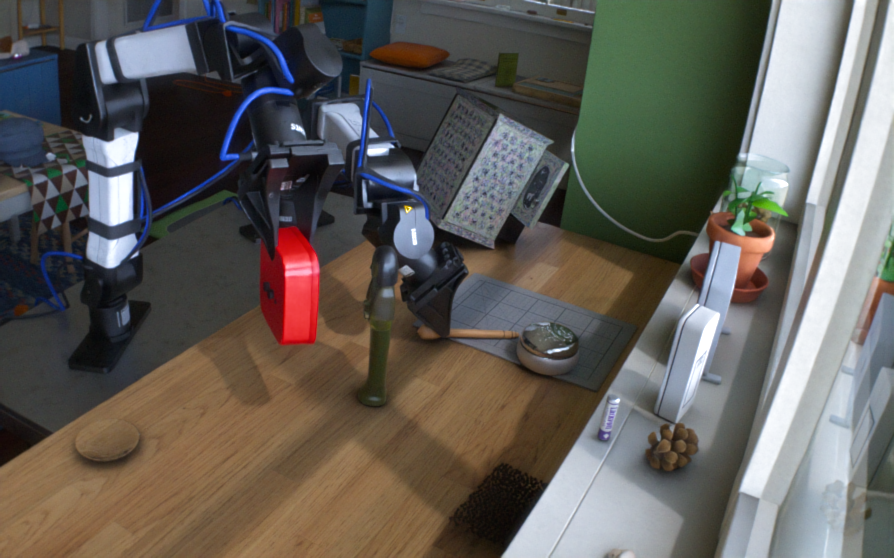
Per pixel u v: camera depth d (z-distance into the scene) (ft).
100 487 2.673
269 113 2.718
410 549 2.600
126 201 3.425
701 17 4.442
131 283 3.644
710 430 2.256
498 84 13.759
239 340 3.652
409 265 3.541
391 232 3.267
